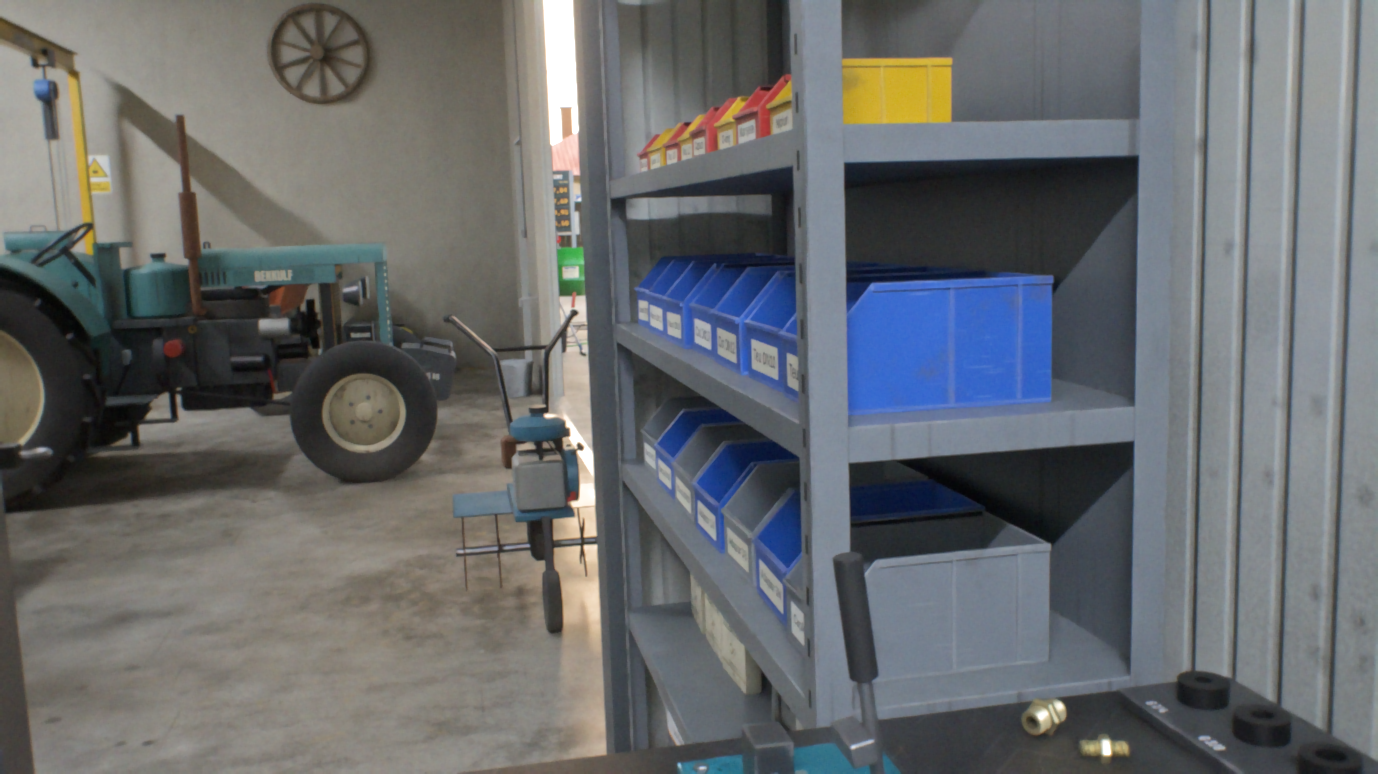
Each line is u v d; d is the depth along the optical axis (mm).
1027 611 1216
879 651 1185
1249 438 1084
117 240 10892
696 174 1494
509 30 10565
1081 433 1138
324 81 11098
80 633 4041
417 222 11434
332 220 11267
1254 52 1046
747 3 2454
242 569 4751
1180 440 1188
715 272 1789
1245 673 1111
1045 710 985
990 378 1173
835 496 1090
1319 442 997
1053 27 1305
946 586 1192
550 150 9019
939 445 1108
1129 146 1111
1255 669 1096
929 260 1676
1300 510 1025
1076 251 1287
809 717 1136
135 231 10915
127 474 6752
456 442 7412
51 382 5818
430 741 3096
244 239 11122
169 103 10841
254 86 10975
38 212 10724
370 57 11157
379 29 11143
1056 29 1299
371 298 11432
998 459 1502
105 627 4093
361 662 3681
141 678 3606
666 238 2480
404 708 3316
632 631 2322
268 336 6532
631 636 2403
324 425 6229
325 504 5841
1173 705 1010
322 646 3835
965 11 1516
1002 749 965
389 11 11142
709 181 1433
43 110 9606
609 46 2247
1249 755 914
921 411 1160
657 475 2131
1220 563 1137
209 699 3427
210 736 3173
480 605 4196
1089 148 1103
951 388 1163
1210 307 1128
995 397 1177
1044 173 1344
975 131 1077
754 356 1415
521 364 9232
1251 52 1050
